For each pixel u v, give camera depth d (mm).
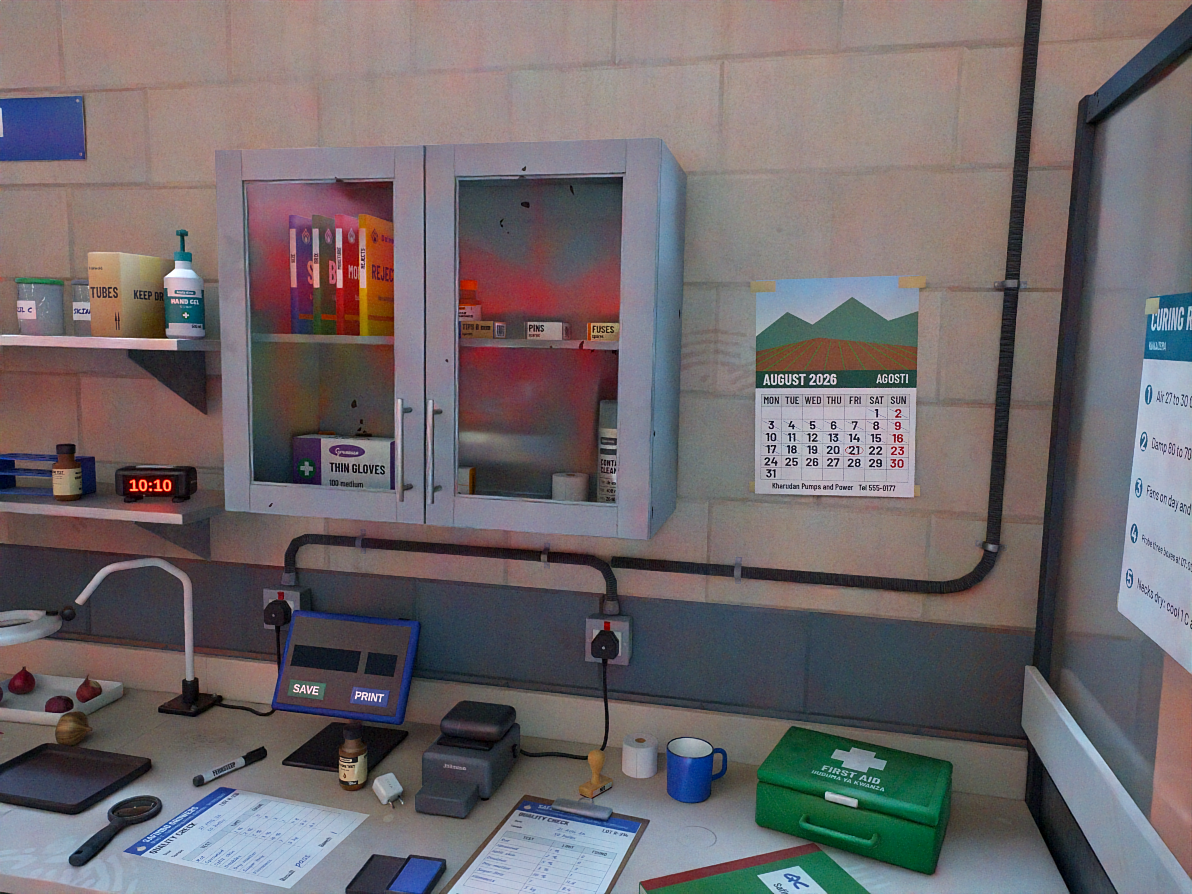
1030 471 1535
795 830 1429
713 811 1506
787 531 1640
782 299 1595
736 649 1685
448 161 1398
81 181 1905
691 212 1620
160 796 1522
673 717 1704
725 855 1377
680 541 1689
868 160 1542
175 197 1858
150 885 1277
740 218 1601
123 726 1792
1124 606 1181
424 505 1471
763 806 1452
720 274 1619
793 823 1430
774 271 1597
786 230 1585
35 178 1930
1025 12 1465
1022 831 1471
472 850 1376
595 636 1688
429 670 1841
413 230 1424
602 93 1635
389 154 1420
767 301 1601
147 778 1583
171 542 1806
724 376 1637
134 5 1833
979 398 1541
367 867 1322
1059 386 1474
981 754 1580
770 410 1619
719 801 1540
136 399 1932
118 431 1951
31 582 2045
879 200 1544
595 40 1627
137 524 1709
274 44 1772
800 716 1673
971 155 1505
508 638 1790
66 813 1460
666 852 1382
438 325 1431
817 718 1666
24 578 2049
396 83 1723
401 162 1416
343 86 1748
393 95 1727
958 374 1544
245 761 1628
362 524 1839
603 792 1561
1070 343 1459
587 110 1644
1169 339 1082
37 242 1946
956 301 1532
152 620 1981
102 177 1892
